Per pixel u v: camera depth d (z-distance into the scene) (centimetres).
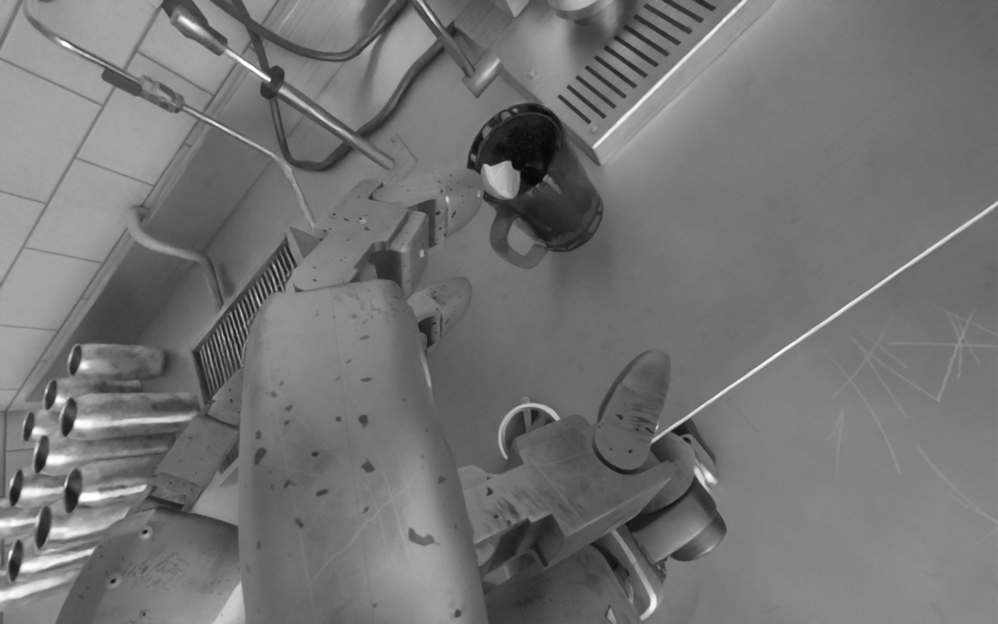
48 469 56.4
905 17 30.3
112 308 75.6
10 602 57.1
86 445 59.1
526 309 41.4
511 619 23.6
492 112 48.1
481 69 40.7
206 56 58.7
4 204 59.3
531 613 24.0
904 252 28.0
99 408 55.4
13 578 55.0
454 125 50.7
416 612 6.0
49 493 60.4
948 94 28.3
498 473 39.7
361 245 10.5
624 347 36.0
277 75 39.3
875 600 87.9
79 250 69.4
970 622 81.0
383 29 60.9
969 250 90.3
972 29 28.3
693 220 35.0
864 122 30.4
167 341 77.2
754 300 31.8
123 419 57.4
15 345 76.1
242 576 6.3
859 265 29.1
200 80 60.5
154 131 62.3
